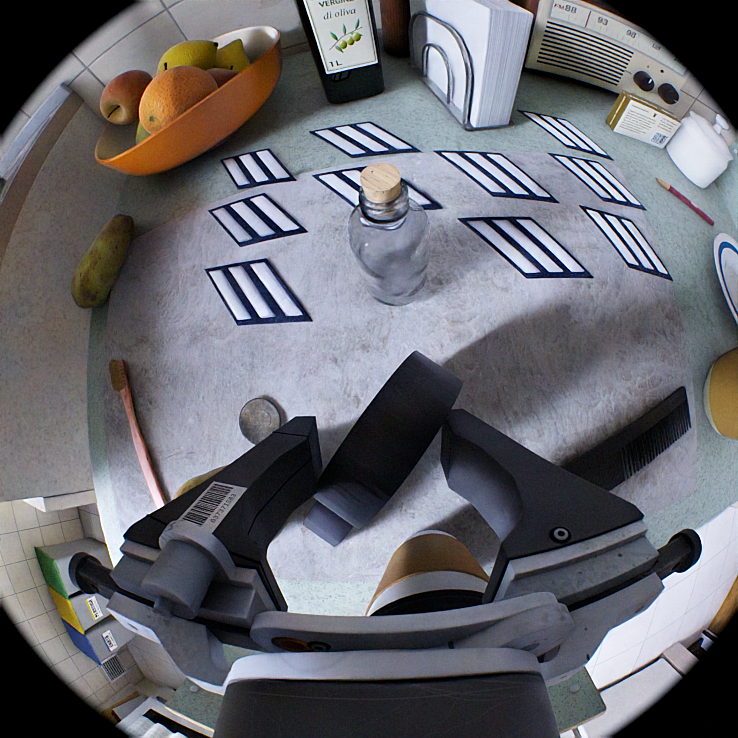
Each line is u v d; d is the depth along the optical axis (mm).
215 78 174
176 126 158
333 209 213
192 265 224
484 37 113
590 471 164
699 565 640
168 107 143
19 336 184
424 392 113
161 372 215
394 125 221
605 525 54
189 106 153
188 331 216
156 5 103
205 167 244
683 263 171
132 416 210
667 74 111
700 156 135
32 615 443
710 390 140
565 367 178
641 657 601
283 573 184
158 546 56
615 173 188
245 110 192
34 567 617
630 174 188
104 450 218
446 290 194
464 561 117
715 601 539
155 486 199
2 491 131
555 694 119
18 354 183
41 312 218
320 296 204
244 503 76
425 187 206
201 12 149
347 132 223
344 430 191
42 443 206
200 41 146
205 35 191
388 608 86
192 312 218
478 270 193
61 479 223
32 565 610
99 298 216
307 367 199
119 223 195
